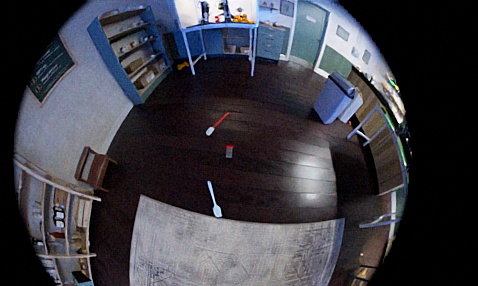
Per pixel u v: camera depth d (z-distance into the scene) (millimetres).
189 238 694
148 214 791
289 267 473
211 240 675
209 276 545
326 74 1516
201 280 531
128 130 1259
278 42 1234
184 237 699
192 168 924
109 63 721
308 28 736
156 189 882
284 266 490
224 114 1131
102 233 709
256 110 1115
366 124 597
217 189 832
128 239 698
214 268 575
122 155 1094
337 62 954
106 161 901
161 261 613
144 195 867
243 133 1007
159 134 1129
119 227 748
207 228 716
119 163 1053
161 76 1695
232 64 1716
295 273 426
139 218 779
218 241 667
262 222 687
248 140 972
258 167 862
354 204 494
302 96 1189
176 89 1482
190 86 1462
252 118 1072
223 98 1247
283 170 821
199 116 1159
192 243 676
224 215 747
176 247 667
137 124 1273
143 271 556
